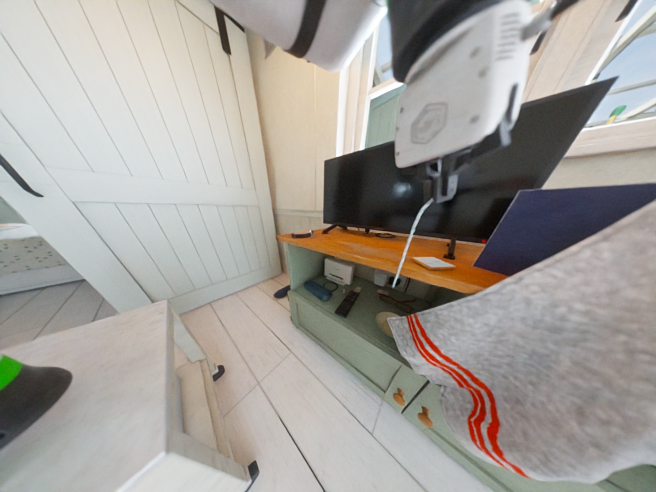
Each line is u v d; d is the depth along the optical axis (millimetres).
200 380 395
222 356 613
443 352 238
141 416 161
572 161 311
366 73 544
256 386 514
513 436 194
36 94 403
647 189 134
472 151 142
